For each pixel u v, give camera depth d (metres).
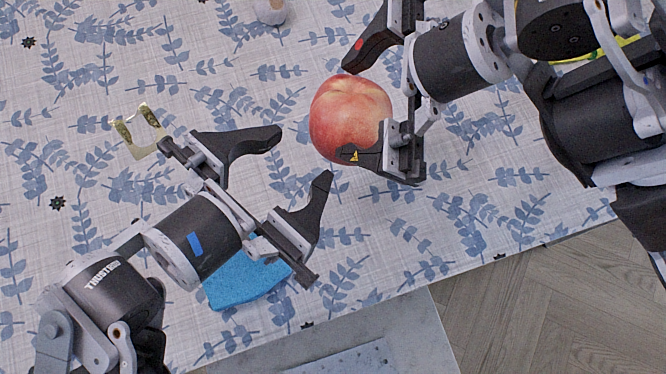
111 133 0.621
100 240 0.575
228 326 0.544
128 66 0.654
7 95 0.637
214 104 0.637
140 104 0.595
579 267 1.386
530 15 0.272
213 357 0.533
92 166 0.606
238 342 0.539
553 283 1.370
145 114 0.629
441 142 0.623
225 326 0.544
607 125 0.291
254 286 0.533
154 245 0.329
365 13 0.688
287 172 0.606
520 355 1.305
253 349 0.856
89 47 0.663
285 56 0.662
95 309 0.289
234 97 0.641
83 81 0.645
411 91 0.342
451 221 0.588
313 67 0.657
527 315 1.340
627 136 0.288
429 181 0.605
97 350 0.276
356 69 0.435
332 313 0.550
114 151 0.613
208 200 0.343
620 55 0.248
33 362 0.530
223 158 0.368
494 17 0.328
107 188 0.596
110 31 0.672
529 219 0.590
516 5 0.290
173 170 0.605
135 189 0.596
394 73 0.656
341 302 0.554
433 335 0.868
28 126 0.623
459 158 0.616
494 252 0.576
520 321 1.334
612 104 0.286
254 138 0.399
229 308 0.551
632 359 1.306
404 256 0.573
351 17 0.685
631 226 0.316
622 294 1.362
